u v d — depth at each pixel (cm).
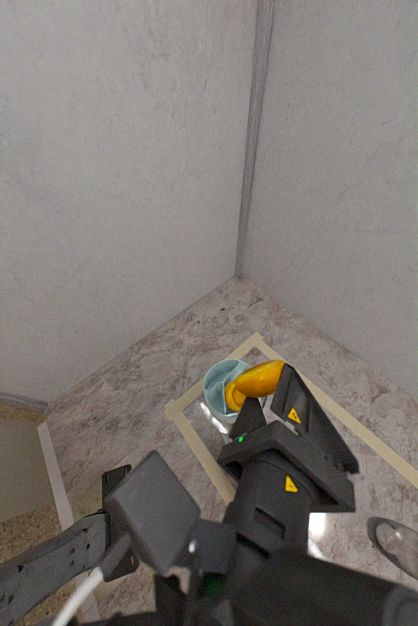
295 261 60.7
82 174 33.6
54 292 43.3
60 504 50.2
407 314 44.8
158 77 31.9
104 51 26.9
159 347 72.1
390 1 25.6
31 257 36.6
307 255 56.3
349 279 50.7
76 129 29.9
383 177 35.3
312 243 53.0
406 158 32.0
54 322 47.9
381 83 29.8
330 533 42.6
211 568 11.7
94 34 25.5
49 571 25.3
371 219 40.1
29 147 28.1
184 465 51.8
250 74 40.2
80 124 29.8
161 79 32.3
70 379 64.5
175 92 34.5
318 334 68.6
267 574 9.9
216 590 11.4
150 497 11.3
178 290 70.4
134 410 60.8
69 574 27.3
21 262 36.1
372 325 52.9
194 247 61.7
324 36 31.5
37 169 30.0
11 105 25.0
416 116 29.1
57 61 25.1
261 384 22.6
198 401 60.3
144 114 33.7
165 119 36.0
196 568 10.9
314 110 37.5
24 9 21.7
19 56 23.3
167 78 32.7
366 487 46.0
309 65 34.6
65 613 9.0
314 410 20.0
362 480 46.7
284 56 36.5
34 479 97.1
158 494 11.5
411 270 39.8
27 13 21.9
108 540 34.7
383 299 47.0
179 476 50.7
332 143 38.2
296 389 21.3
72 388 66.8
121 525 12.7
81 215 37.3
